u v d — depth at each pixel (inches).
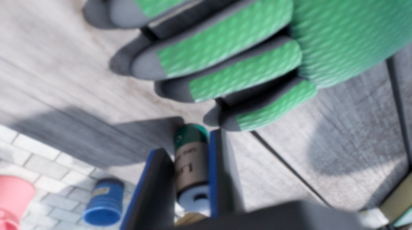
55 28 3.54
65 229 69.83
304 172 7.61
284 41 3.72
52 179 54.62
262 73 3.93
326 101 5.65
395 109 6.36
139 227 3.03
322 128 6.30
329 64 3.93
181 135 4.98
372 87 5.62
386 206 10.23
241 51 3.64
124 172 5.99
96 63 4.01
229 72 3.90
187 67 3.52
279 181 7.67
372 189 9.50
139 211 3.24
